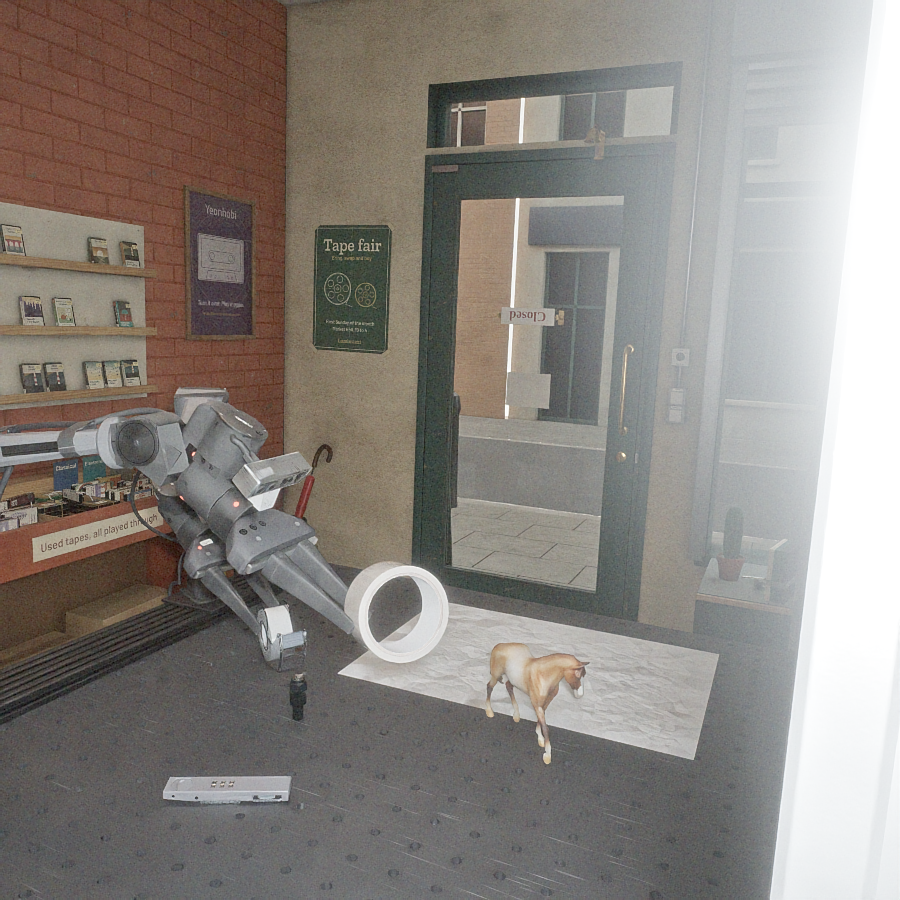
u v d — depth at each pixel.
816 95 2.813
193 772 1.027
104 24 2.810
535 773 1.056
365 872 0.854
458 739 1.135
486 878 0.852
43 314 2.685
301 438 4.005
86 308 2.842
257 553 0.768
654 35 3.087
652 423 3.268
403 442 3.769
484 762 1.089
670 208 3.134
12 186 2.553
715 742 1.155
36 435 0.859
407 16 3.491
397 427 3.772
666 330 3.210
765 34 2.769
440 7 3.424
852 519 0.089
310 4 3.677
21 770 1.016
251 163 3.609
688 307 3.164
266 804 0.966
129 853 0.869
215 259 3.444
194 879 0.833
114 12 2.844
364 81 3.614
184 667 1.330
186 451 0.828
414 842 0.906
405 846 0.899
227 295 3.539
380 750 1.098
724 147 3.036
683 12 3.035
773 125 2.866
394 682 1.306
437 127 3.604
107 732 1.116
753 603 2.719
